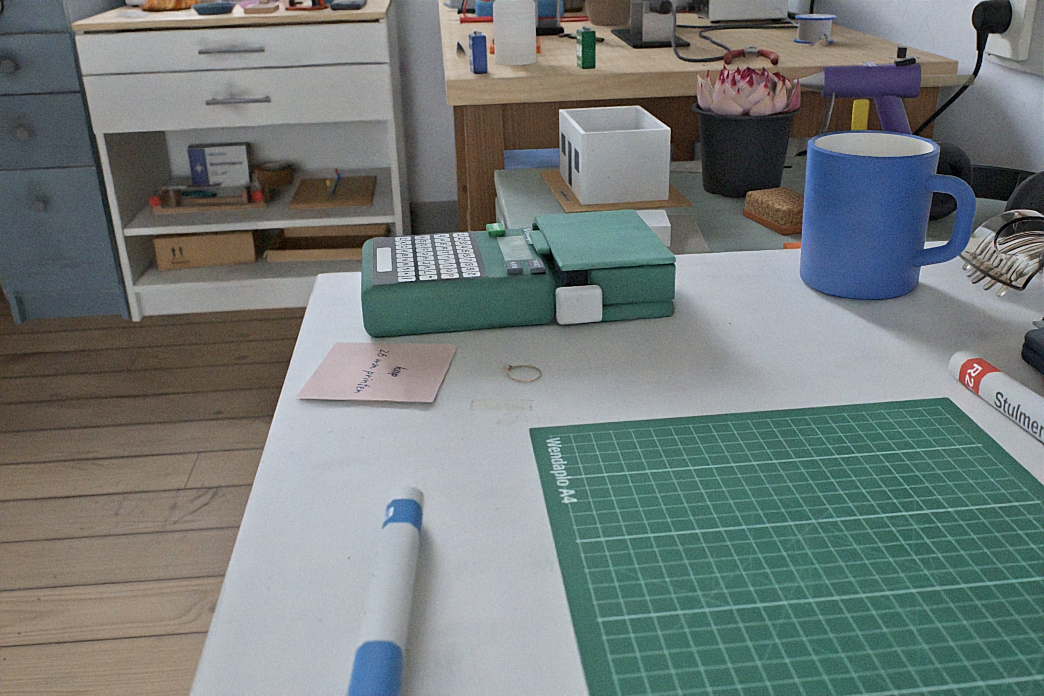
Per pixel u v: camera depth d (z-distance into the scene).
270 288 2.686
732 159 1.011
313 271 2.679
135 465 1.955
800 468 0.459
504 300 0.614
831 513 0.425
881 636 0.353
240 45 2.373
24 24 2.330
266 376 2.314
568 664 0.349
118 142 2.559
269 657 0.356
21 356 2.455
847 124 1.235
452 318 0.614
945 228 0.922
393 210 2.648
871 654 0.345
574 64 1.236
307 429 0.512
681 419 0.505
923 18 1.329
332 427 0.513
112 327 2.613
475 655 0.355
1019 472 0.451
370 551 0.414
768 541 0.408
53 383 2.308
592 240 0.653
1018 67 1.089
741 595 0.377
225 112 2.432
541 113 1.197
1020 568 0.387
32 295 2.615
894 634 0.354
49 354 2.462
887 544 0.404
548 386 0.551
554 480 0.455
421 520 0.419
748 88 0.986
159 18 2.364
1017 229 0.809
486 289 0.610
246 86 2.412
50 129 2.431
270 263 2.750
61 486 1.889
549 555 0.408
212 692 0.341
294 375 0.572
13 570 1.648
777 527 0.417
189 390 2.256
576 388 0.547
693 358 0.579
